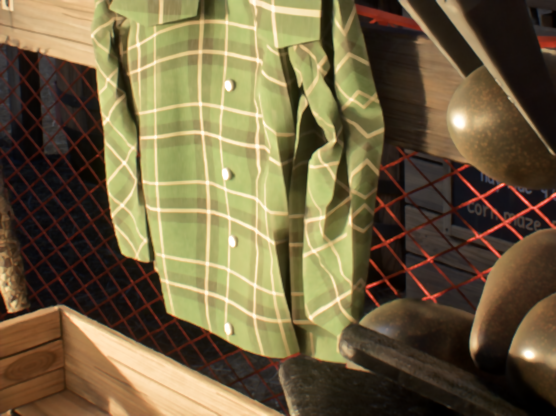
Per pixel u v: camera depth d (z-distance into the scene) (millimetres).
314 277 1094
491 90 606
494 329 708
